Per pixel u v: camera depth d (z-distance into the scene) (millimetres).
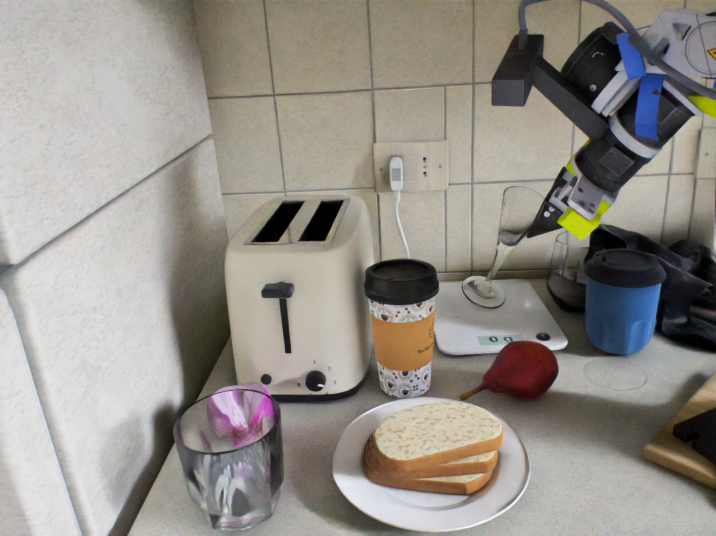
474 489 584
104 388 594
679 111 549
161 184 750
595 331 802
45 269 503
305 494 609
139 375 672
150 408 697
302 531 565
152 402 703
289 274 689
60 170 530
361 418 687
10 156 460
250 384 701
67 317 534
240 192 1026
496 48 921
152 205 721
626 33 534
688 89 559
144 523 584
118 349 626
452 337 841
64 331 528
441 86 946
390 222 1029
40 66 502
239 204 1033
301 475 634
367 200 1017
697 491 575
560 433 671
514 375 701
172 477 643
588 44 574
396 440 600
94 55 595
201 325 875
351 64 941
